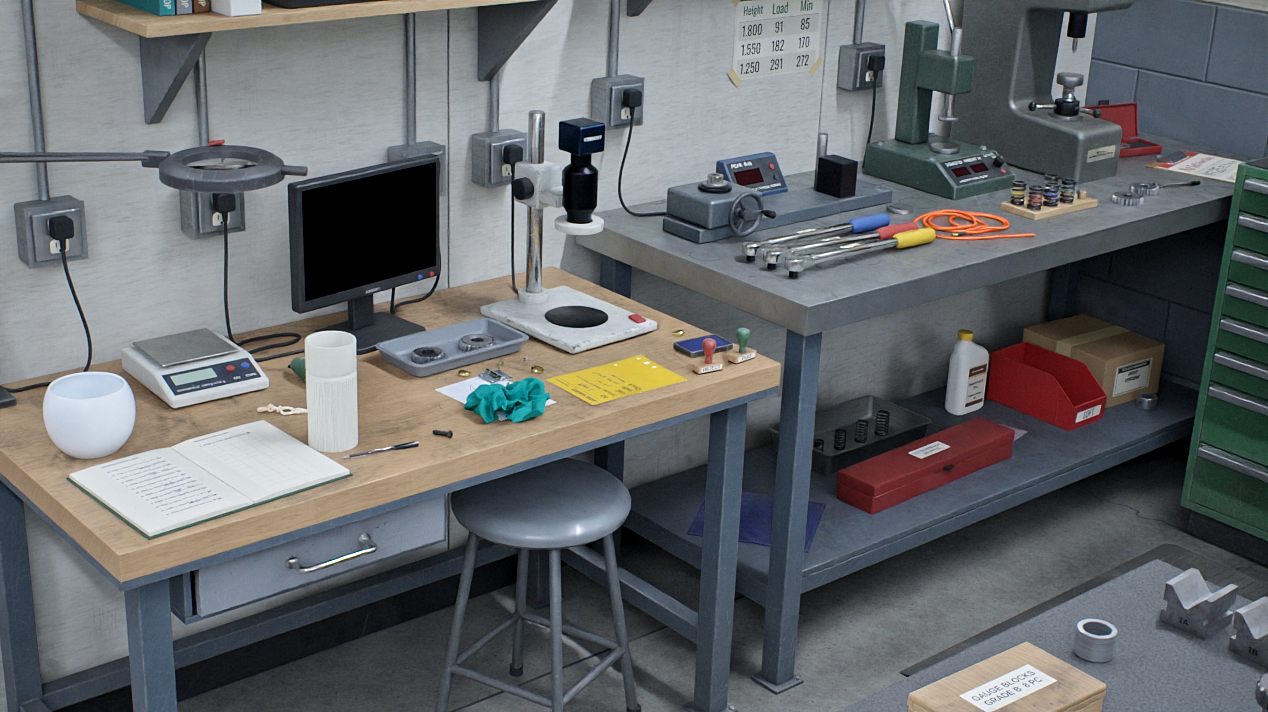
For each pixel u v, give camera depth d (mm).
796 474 3356
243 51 3064
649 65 3696
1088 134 4040
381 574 3542
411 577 3557
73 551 3147
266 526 2524
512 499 3131
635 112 3627
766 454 4097
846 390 4476
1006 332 4868
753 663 3620
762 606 3851
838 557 3615
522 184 3232
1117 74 4681
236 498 2534
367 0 2907
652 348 3213
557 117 3575
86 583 3185
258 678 3495
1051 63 4215
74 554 3150
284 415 2854
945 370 4733
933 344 4661
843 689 3537
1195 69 4495
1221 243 4541
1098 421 4365
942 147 4002
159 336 3128
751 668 3601
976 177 3938
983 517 3928
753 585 3523
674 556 4061
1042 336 4544
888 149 4014
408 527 2741
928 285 3382
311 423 2716
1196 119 4523
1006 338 4877
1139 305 4779
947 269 3407
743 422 3207
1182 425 4405
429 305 3393
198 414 2844
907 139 4065
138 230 3037
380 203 3135
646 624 3757
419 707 3416
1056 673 1824
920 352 4634
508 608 3800
